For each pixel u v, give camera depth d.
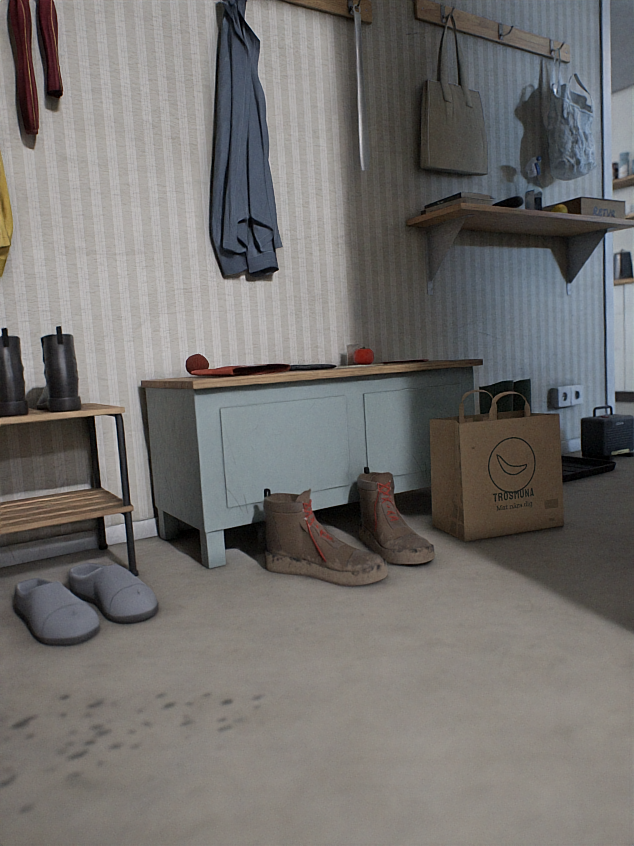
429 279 2.349
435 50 2.311
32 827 0.695
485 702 0.885
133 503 1.816
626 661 0.974
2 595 1.428
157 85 1.790
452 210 2.085
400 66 2.232
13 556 1.647
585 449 2.634
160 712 0.909
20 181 1.620
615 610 1.158
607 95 2.824
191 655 1.080
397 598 1.274
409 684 0.945
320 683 0.963
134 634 1.179
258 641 1.118
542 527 1.685
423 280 2.338
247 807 0.706
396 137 2.239
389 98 2.214
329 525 1.848
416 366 1.785
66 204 1.681
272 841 0.654
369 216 2.196
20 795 0.749
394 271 2.266
